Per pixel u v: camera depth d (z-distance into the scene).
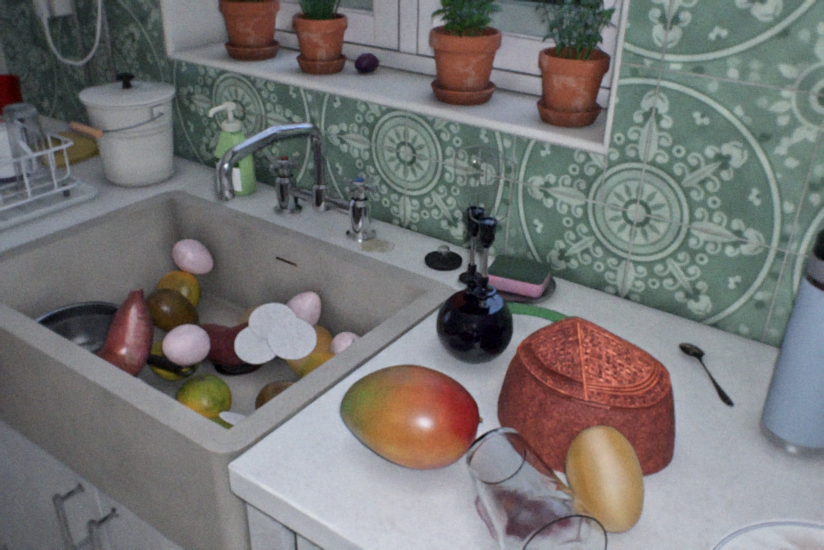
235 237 1.357
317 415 0.881
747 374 0.969
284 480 0.788
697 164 0.998
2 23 1.850
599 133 1.117
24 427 1.135
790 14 0.871
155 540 1.043
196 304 1.392
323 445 0.836
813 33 0.865
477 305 0.943
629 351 0.808
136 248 1.391
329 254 1.233
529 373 0.817
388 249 1.262
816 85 0.883
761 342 1.041
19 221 1.313
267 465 0.807
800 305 0.780
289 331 1.210
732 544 0.692
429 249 1.265
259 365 1.263
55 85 1.817
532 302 1.110
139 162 1.454
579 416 0.778
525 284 1.117
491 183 1.198
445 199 1.263
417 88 1.320
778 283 0.997
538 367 0.810
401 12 1.386
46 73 1.820
